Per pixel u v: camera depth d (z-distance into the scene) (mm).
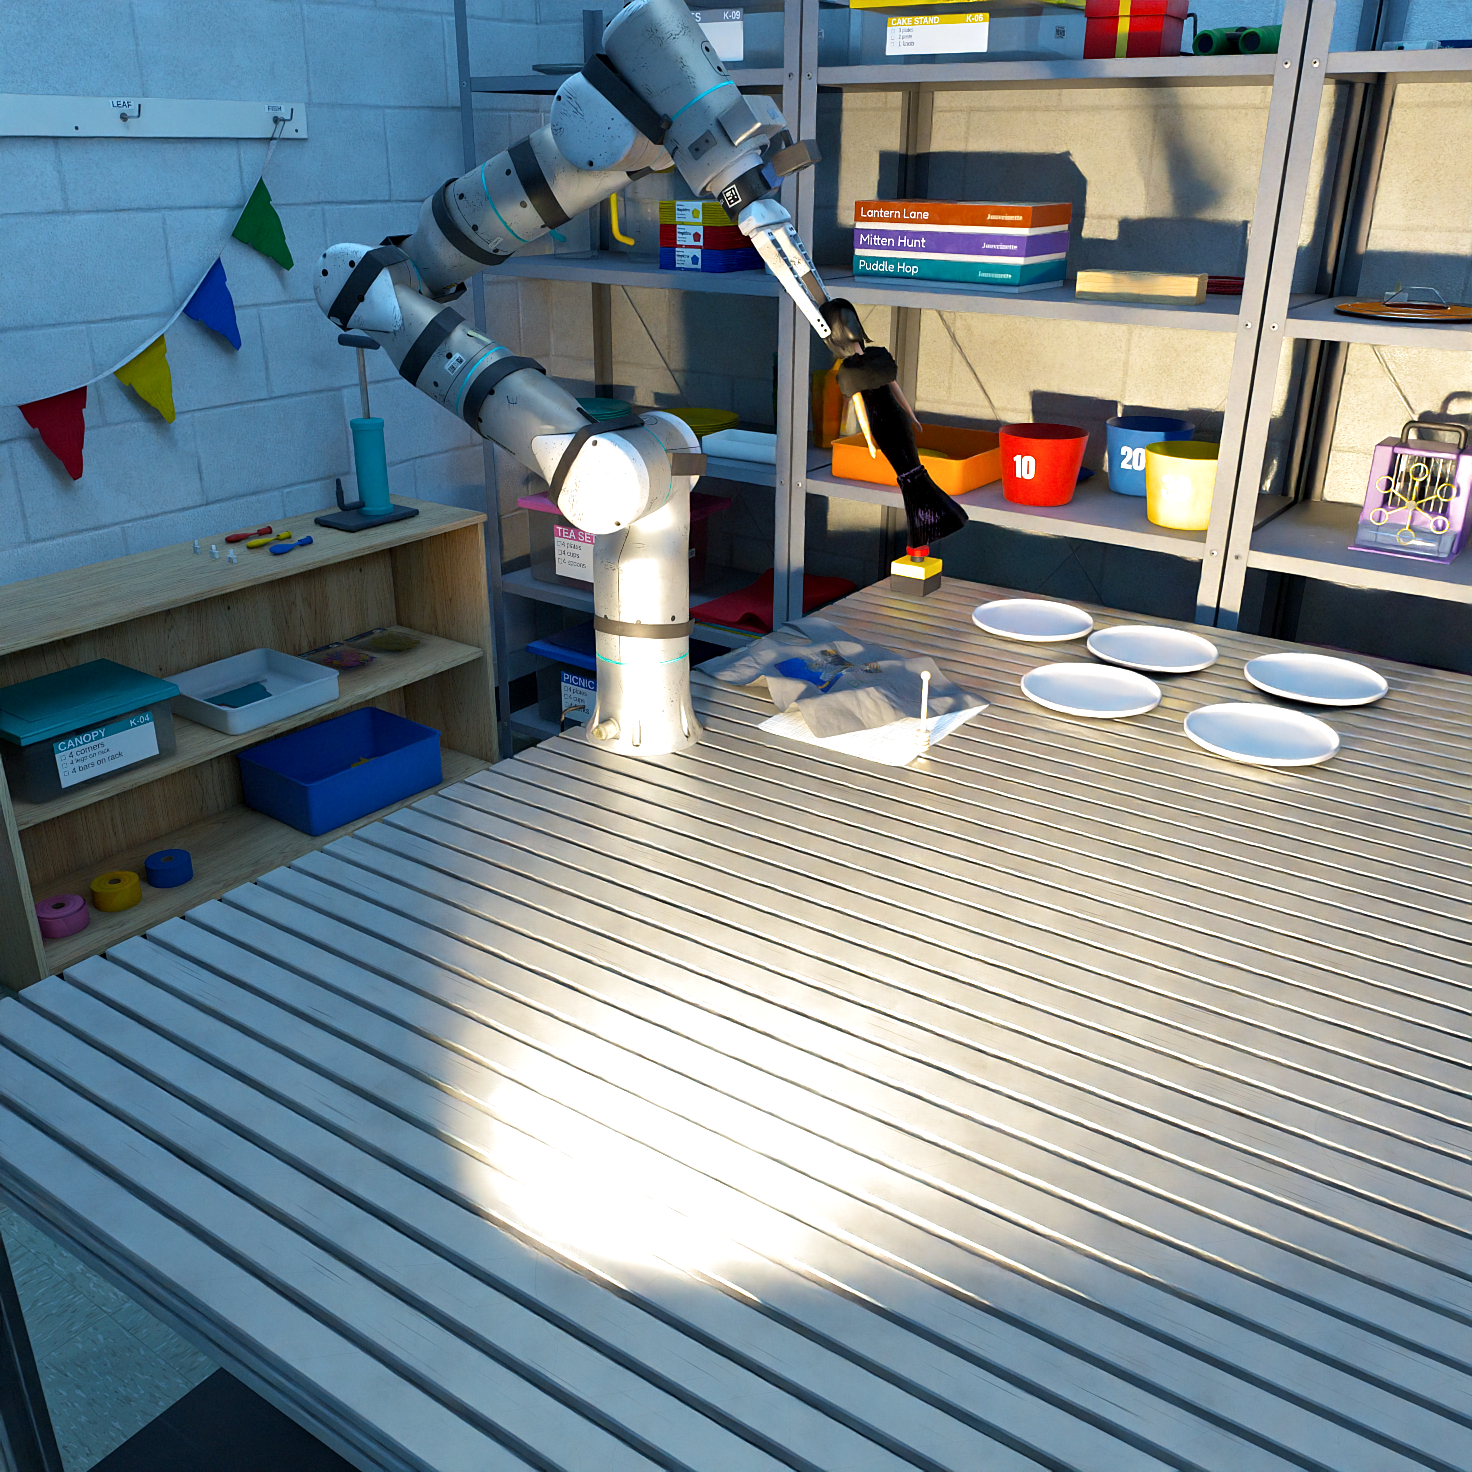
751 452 2969
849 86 2679
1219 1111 1157
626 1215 1041
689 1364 914
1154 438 2642
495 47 3351
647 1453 863
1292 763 1776
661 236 2959
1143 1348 928
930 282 2648
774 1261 1012
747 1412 880
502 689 3600
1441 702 2013
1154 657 2161
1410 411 2561
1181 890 1500
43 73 2525
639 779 1762
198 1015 1275
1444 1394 895
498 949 1382
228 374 2977
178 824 3110
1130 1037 1253
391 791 3215
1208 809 1683
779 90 3077
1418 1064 1218
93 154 2633
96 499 2803
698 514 3316
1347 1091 1182
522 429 1661
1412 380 2543
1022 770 1785
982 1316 953
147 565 2798
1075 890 1499
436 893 1485
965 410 3088
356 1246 1010
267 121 2889
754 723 1925
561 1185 1070
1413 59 1991
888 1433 866
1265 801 1705
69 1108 1152
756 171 1484
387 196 3200
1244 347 2251
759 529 3500
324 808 3071
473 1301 963
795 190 2638
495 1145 1112
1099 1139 1123
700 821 1646
